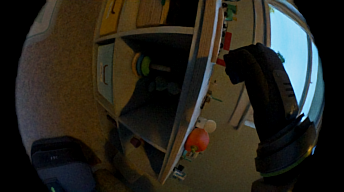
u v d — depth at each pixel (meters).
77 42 0.299
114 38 0.281
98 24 0.321
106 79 0.382
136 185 0.820
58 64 0.240
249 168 0.465
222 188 0.649
